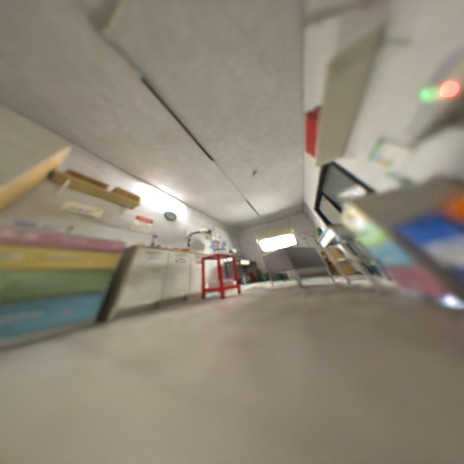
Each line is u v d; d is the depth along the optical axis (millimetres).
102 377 345
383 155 896
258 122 1609
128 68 1107
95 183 1440
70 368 403
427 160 692
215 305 1089
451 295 484
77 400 280
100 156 1809
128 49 1019
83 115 1371
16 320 654
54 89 1176
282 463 156
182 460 168
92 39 962
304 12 927
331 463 151
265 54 1113
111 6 857
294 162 2273
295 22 983
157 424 214
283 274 3750
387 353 318
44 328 709
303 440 174
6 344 622
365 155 1038
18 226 784
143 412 237
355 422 188
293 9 933
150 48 1025
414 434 168
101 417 237
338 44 829
